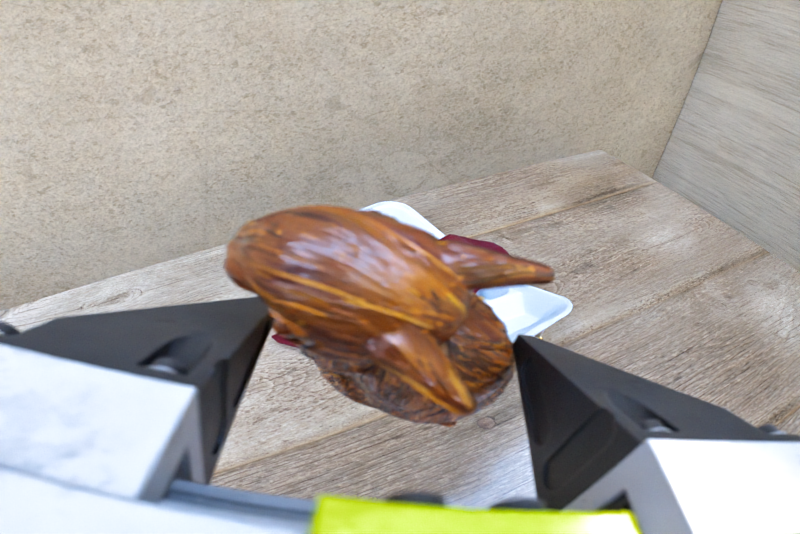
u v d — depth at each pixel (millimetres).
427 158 714
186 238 639
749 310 443
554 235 542
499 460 338
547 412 97
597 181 629
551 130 776
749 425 76
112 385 53
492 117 698
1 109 392
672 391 93
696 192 948
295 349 426
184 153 536
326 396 387
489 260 77
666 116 879
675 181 986
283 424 366
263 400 383
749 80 713
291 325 75
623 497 64
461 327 99
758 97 715
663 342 419
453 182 782
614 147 890
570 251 520
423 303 70
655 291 469
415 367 70
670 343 417
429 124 661
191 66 454
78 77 407
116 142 484
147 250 624
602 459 72
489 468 333
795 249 784
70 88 412
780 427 338
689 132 890
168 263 518
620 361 405
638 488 60
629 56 702
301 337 76
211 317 92
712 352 406
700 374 388
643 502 58
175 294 480
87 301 473
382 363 71
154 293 482
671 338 422
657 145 950
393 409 117
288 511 56
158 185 554
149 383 55
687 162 932
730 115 785
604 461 71
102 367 58
